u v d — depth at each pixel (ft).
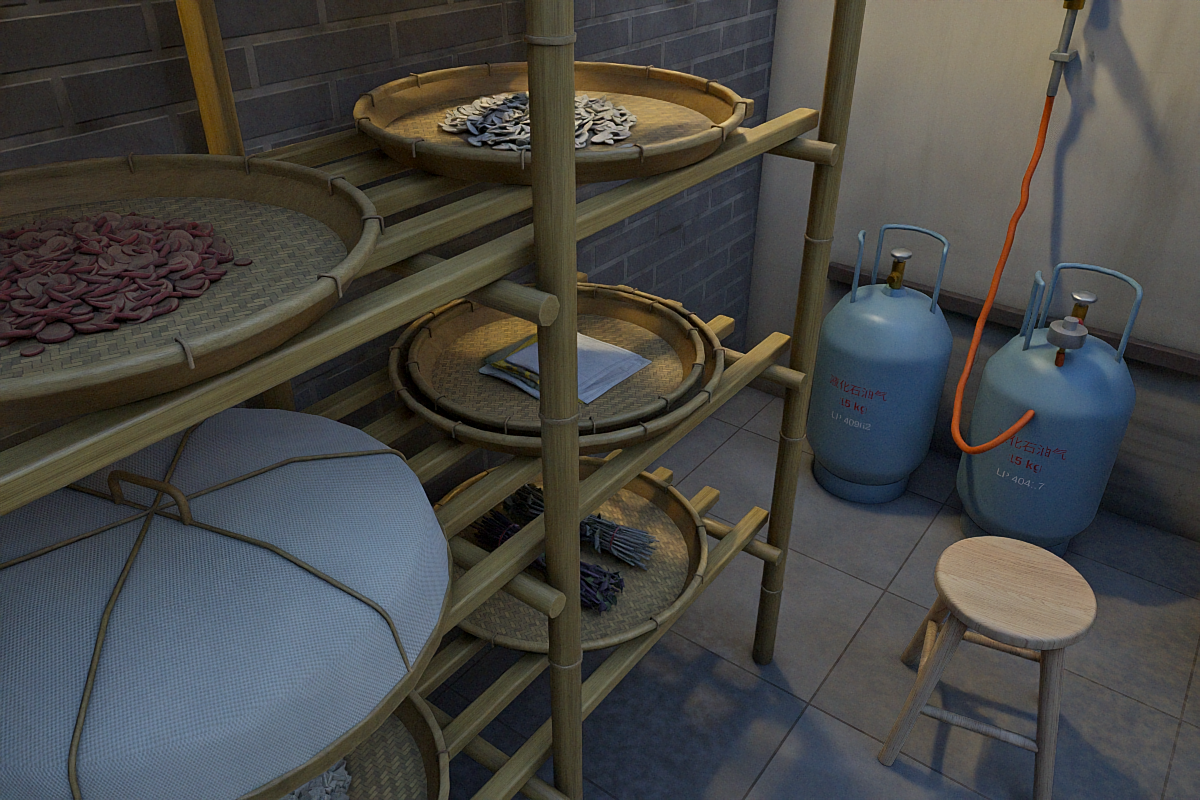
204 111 3.631
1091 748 5.601
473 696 5.925
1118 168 6.528
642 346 4.873
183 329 2.329
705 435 8.588
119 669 2.503
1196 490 7.124
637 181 3.459
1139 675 6.101
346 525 3.038
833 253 8.165
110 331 2.317
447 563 3.321
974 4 6.649
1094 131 6.523
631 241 6.853
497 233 5.586
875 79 7.303
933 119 7.161
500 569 3.416
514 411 4.302
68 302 2.310
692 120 4.165
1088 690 5.990
